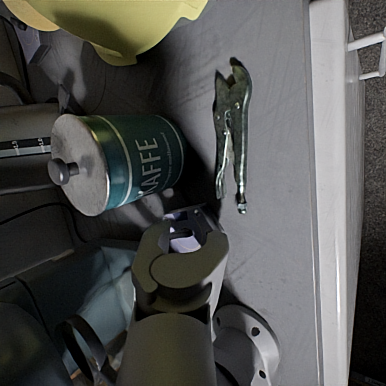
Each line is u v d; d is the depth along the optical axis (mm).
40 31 407
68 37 390
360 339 1153
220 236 261
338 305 309
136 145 243
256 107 244
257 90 238
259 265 298
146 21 213
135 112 349
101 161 212
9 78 400
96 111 404
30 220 551
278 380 322
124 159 229
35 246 560
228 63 248
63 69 425
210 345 162
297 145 231
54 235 593
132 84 337
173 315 162
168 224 270
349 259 340
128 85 342
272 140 244
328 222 286
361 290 1085
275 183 255
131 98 346
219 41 247
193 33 261
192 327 159
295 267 270
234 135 254
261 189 267
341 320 314
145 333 152
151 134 264
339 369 335
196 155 307
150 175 263
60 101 386
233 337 311
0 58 502
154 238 229
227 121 264
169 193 357
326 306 318
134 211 423
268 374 311
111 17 202
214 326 363
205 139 291
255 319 316
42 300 368
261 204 272
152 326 155
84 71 391
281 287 289
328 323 324
